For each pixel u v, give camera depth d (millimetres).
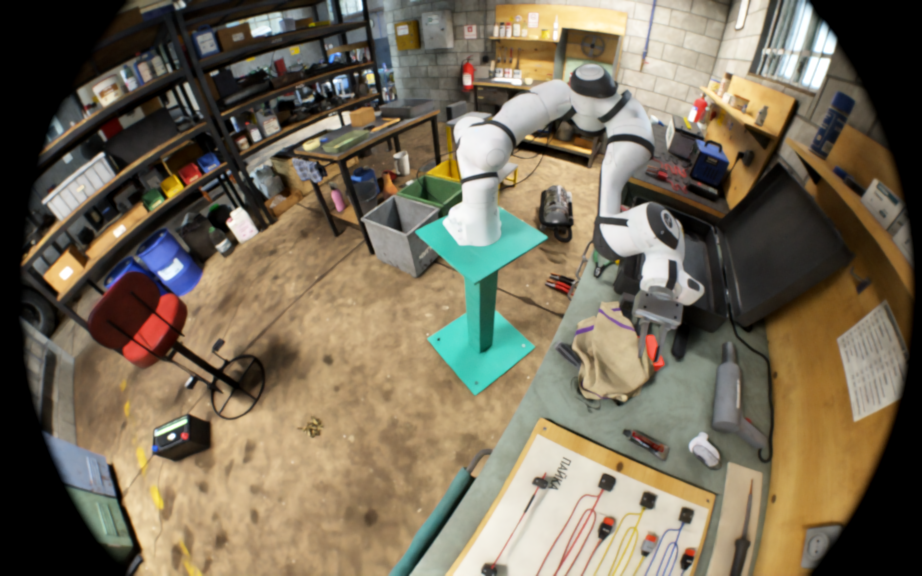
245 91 1767
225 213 2466
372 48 2502
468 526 401
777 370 492
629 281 674
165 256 1680
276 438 1215
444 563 357
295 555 839
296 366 1508
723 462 408
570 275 1906
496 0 2498
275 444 1193
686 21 1675
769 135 729
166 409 1244
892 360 164
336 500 1036
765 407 462
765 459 384
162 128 1378
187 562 680
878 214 193
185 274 1903
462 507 424
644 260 729
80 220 1783
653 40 2020
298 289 1925
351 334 1655
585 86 520
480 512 417
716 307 645
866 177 264
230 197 2725
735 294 614
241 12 1588
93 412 1103
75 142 959
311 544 885
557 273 1922
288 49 7732
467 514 415
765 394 483
